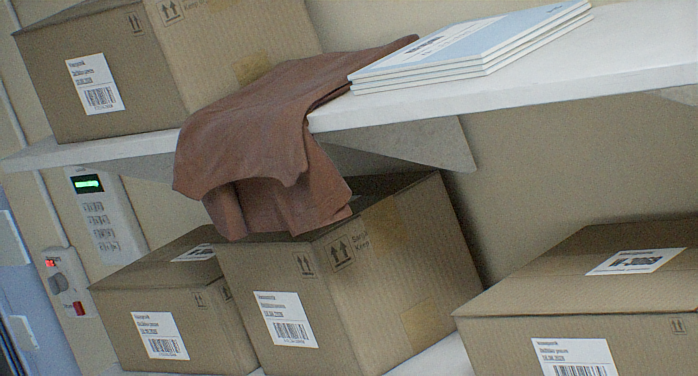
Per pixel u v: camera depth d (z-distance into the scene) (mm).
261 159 1974
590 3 1928
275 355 2238
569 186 2072
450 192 2240
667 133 1921
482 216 2212
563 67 1655
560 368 1806
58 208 3047
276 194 1991
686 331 1658
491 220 2202
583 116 2008
